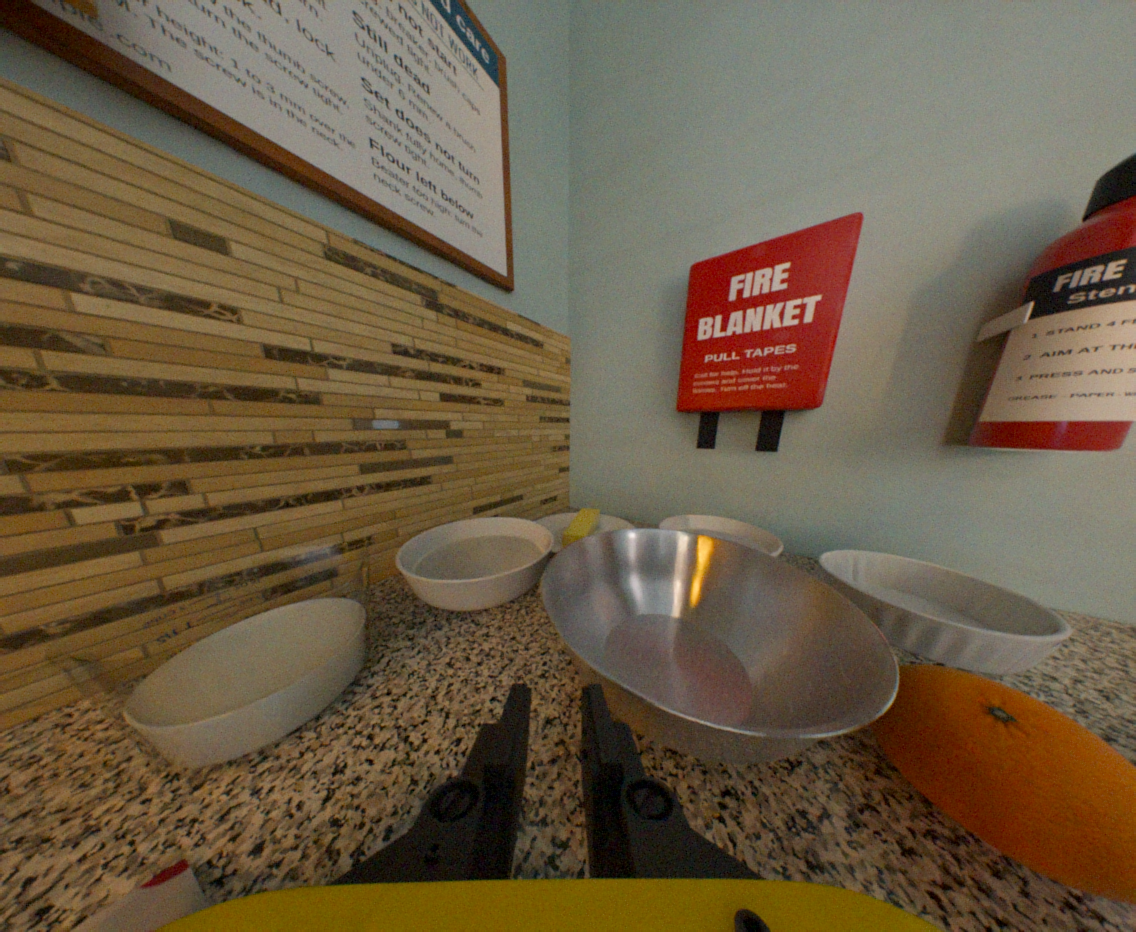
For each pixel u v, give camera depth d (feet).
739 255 1.046
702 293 1.137
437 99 0.901
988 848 0.368
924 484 0.973
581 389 1.705
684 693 0.572
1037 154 0.746
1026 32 0.723
